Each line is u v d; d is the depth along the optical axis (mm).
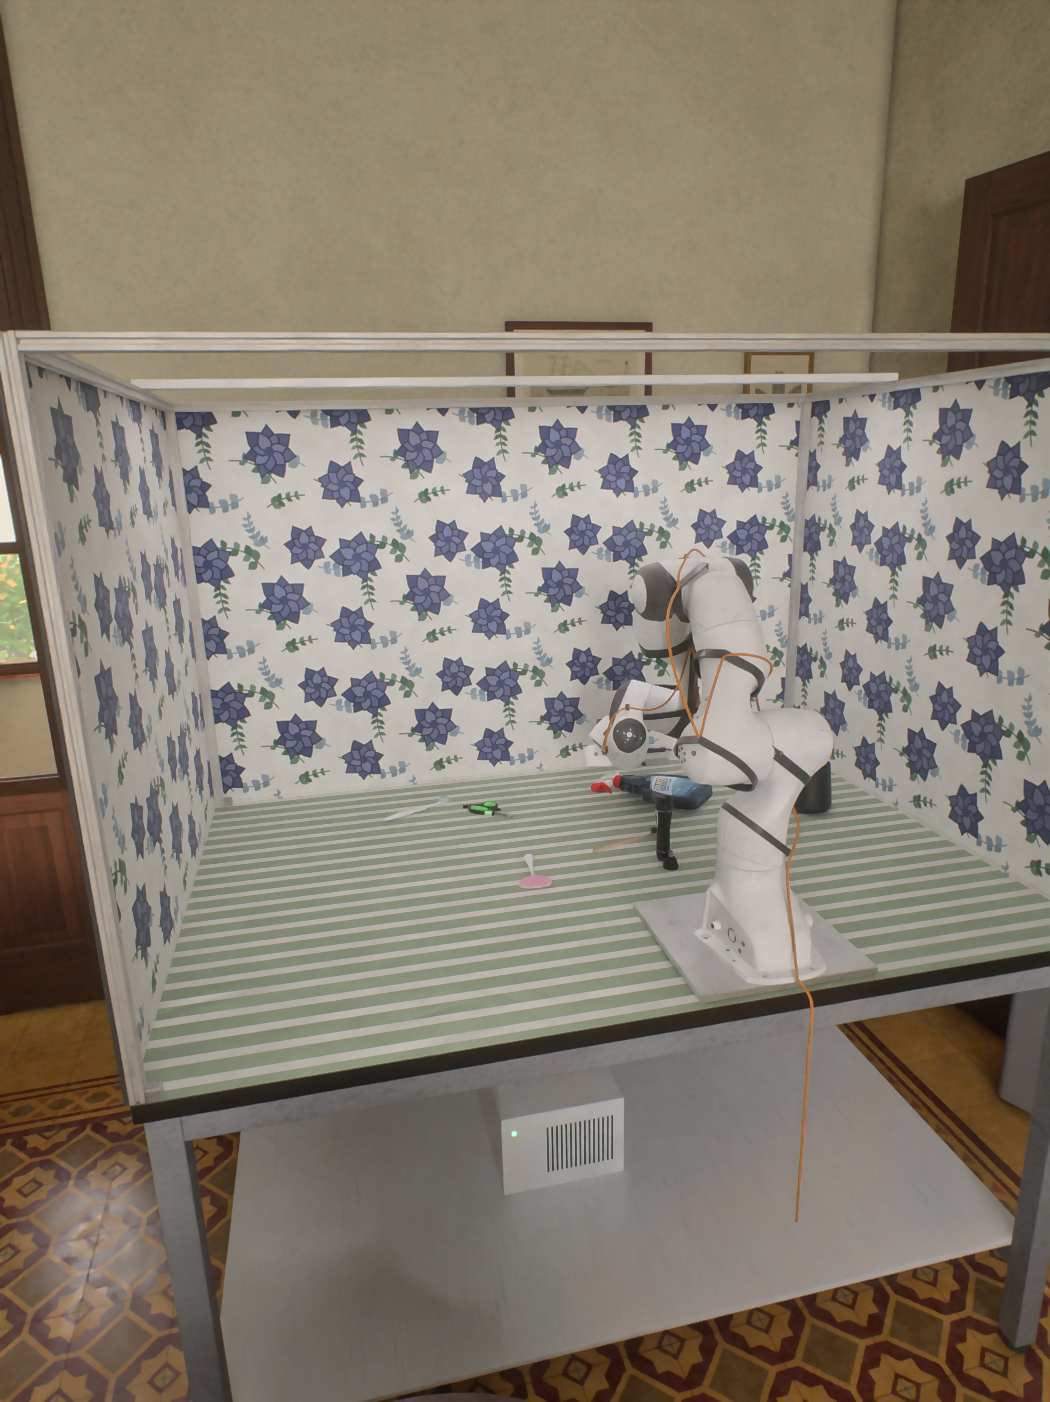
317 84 2403
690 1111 2029
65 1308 1848
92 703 1125
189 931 1560
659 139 2654
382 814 2057
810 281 2881
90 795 1022
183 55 2313
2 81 2213
